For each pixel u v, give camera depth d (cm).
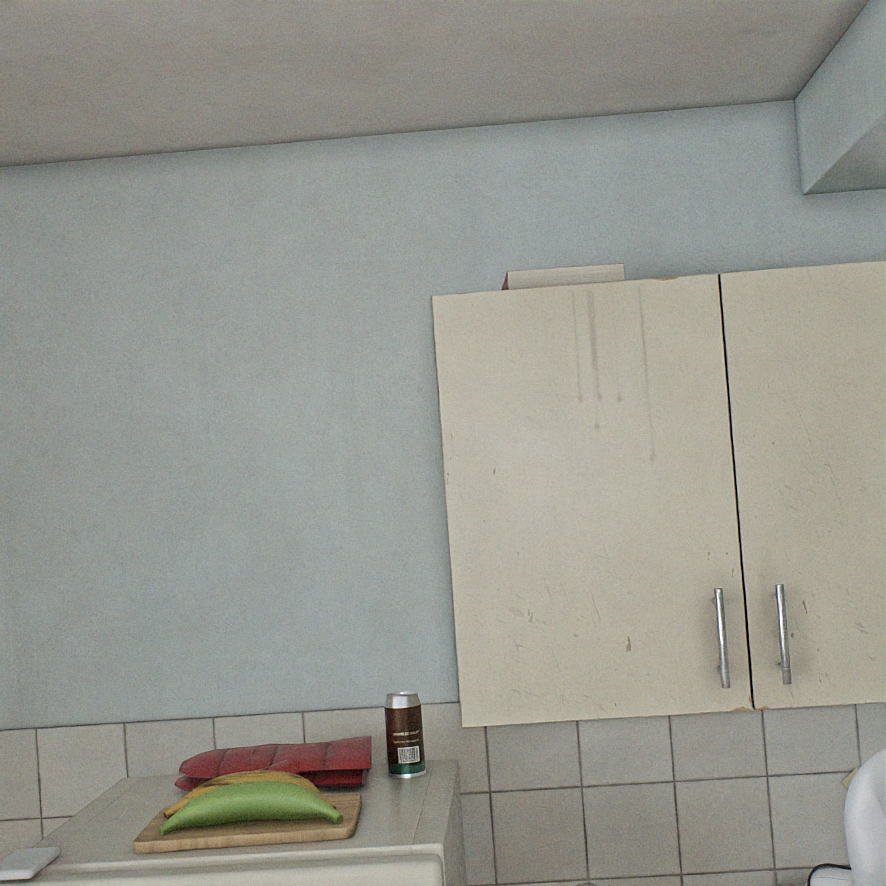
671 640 181.2
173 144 213.2
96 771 214.9
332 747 196.3
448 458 183.7
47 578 216.8
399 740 195.0
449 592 213.1
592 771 210.5
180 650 215.2
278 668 214.2
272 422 215.6
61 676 216.1
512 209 214.6
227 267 216.9
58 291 218.3
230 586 215.1
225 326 216.6
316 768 189.9
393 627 213.4
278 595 214.6
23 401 218.0
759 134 212.8
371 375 215.0
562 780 210.7
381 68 182.4
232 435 215.9
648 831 209.7
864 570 180.0
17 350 218.4
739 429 181.6
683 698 180.8
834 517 180.5
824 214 211.8
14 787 215.5
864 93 173.1
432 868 151.0
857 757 208.3
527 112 209.1
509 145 215.0
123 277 217.8
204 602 215.2
